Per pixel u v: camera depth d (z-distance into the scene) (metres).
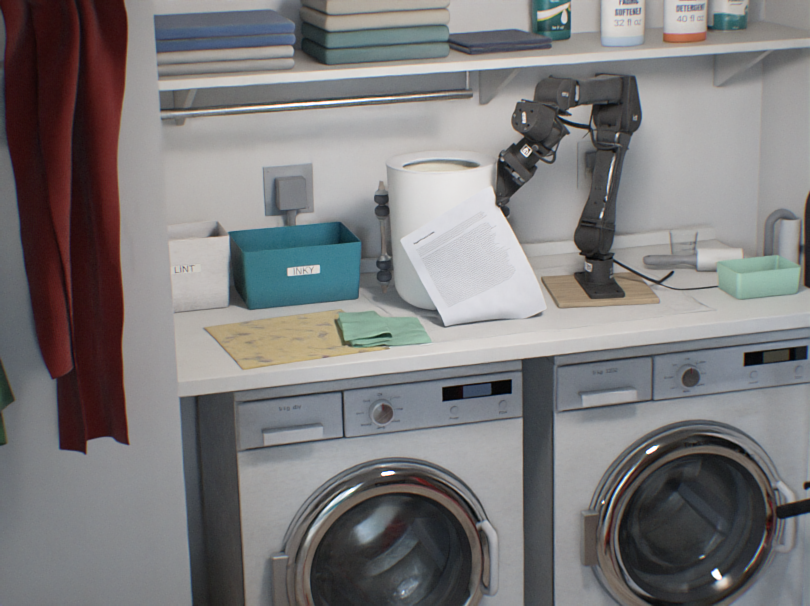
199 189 3.843
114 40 2.659
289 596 3.404
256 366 3.217
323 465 3.390
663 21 3.780
